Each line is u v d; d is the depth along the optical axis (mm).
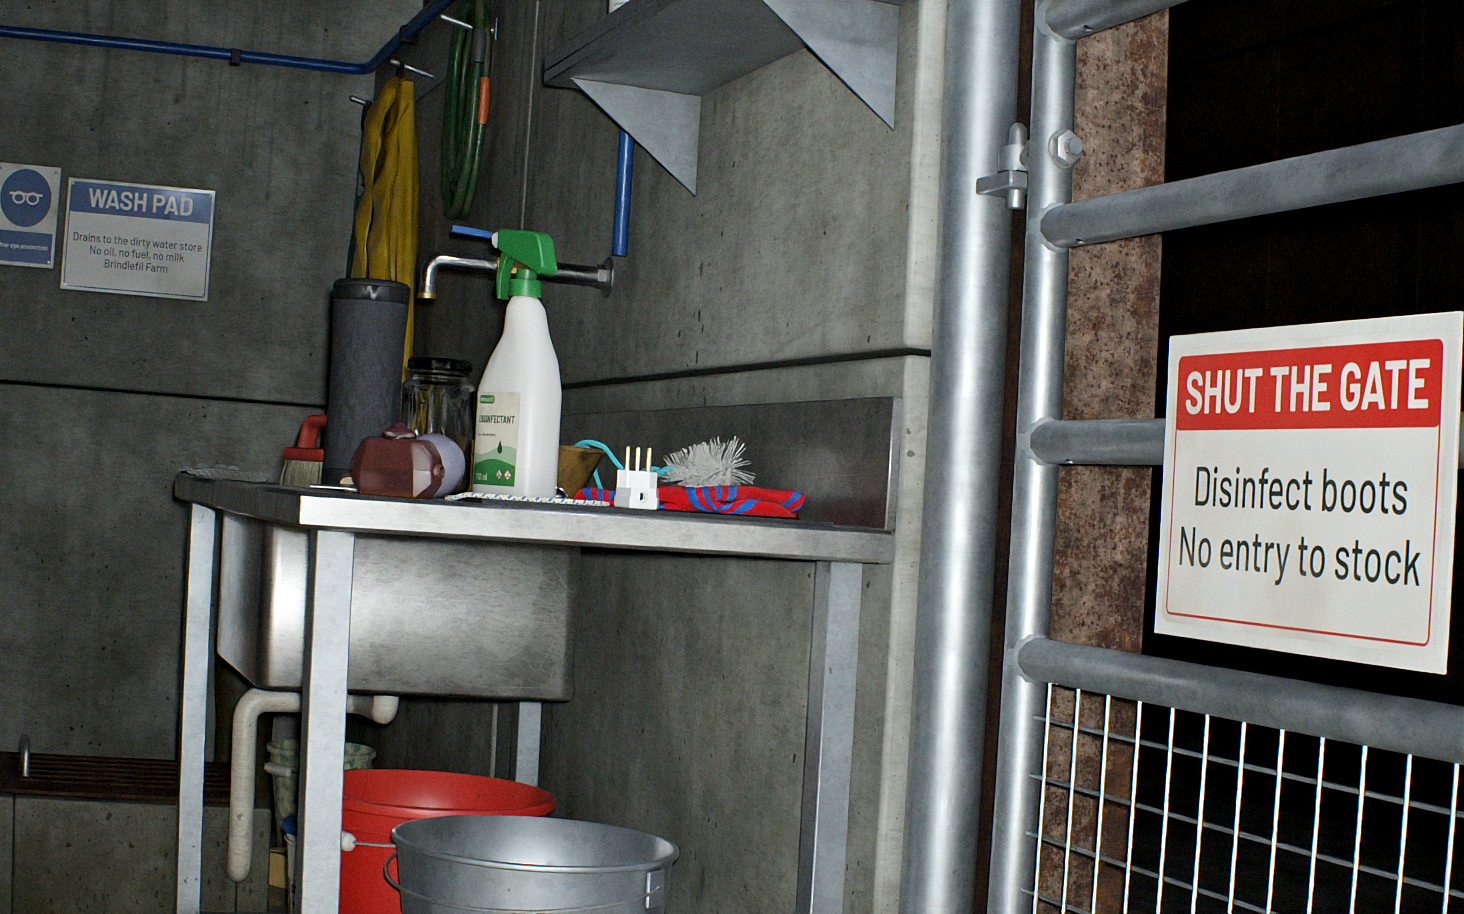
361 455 1897
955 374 1976
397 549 2487
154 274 4645
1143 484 2038
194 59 4682
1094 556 2017
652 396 2734
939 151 2023
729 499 1972
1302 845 6073
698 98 2606
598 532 1882
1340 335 1413
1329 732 1417
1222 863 5678
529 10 3479
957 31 1991
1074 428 1782
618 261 2901
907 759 2014
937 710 1971
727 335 2474
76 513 4588
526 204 3400
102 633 4612
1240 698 1517
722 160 2526
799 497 2039
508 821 2170
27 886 2792
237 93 4723
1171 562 1604
